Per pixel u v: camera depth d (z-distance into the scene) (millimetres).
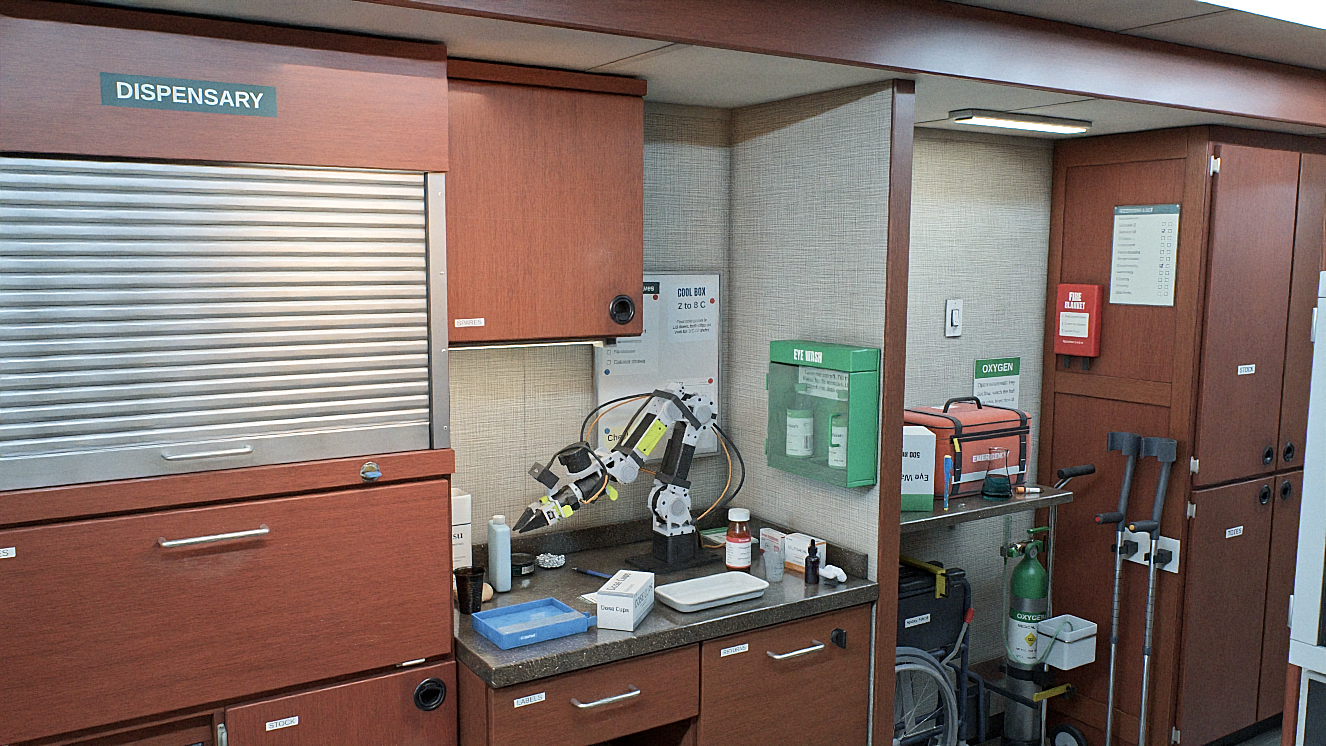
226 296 1774
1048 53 2383
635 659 2092
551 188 2170
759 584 2330
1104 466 3393
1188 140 3085
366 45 1823
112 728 1741
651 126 2654
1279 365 3337
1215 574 3266
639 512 2758
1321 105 3027
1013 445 3034
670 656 2137
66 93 1593
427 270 1945
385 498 1927
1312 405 1390
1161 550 3205
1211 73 2724
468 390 2466
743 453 2823
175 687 1767
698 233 2764
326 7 1638
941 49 2204
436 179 1933
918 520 2698
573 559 2581
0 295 1602
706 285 2780
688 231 2746
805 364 2446
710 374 2818
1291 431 3420
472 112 2063
